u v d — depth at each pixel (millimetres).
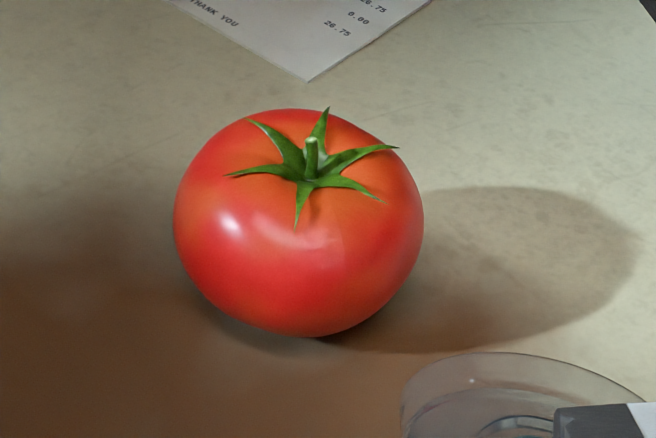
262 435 417
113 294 442
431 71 529
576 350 454
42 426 409
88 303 439
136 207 466
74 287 442
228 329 440
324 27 535
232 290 413
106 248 453
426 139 506
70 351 426
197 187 416
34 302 436
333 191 417
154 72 508
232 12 532
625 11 570
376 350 442
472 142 508
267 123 428
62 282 442
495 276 469
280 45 525
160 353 430
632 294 473
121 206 465
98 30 517
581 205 496
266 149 422
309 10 540
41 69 500
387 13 545
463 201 489
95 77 502
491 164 502
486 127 514
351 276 412
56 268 446
